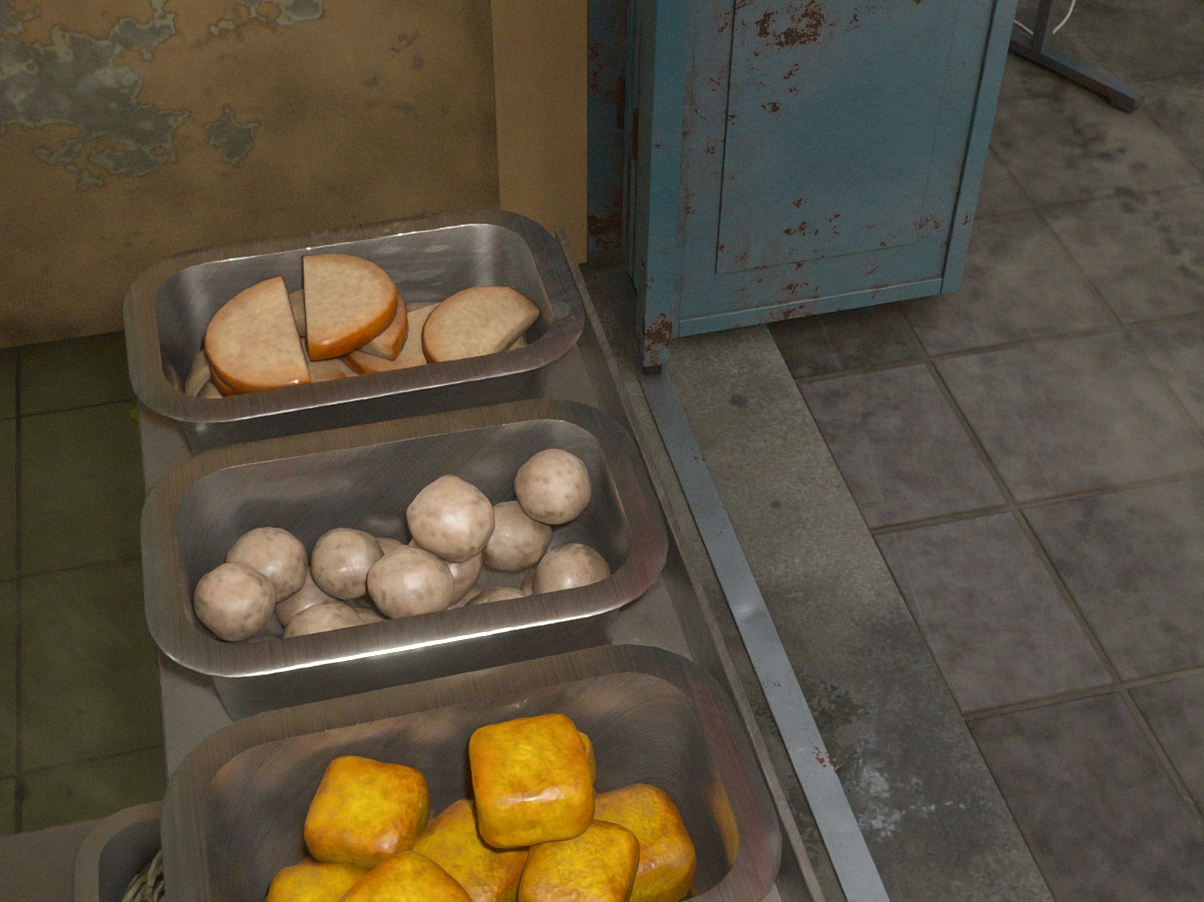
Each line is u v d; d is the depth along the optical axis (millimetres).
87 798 1845
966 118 2232
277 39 2161
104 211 2272
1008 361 2386
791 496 2187
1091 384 2352
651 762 554
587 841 488
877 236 2330
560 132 2364
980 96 2204
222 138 2238
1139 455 2249
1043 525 2156
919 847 1809
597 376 709
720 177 2193
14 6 2047
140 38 2113
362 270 674
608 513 605
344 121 2267
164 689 607
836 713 1936
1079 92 2890
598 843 488
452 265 711
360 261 679
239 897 522
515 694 526
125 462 2221
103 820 901
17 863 938
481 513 568
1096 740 1914
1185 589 2079
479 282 719
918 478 2215
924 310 2466
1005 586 2080
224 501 604
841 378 2357
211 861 488
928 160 2260
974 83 2196
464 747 535
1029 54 2942
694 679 530
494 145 2352
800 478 2211
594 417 617
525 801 472
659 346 2293
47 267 2310
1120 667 1991
